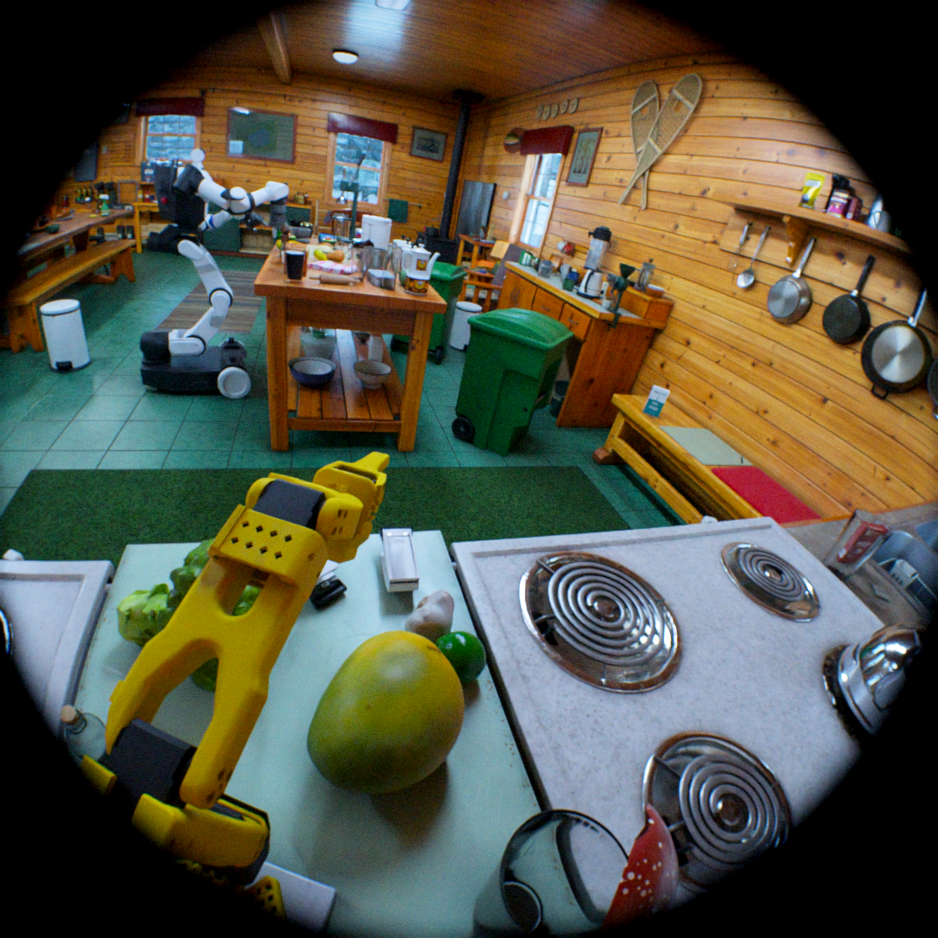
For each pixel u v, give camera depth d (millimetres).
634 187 3147
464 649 462
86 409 2272
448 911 299
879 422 1686
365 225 2728
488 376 2523
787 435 2125
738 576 766
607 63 3135
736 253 2356
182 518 1763
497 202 5578
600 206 3553
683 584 687
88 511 1665
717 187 2440
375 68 4750
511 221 5146
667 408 2757
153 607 408
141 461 2012
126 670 408
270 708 417
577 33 2661
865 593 802
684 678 533
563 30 2667
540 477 2599
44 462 1841
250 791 348
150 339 2457
